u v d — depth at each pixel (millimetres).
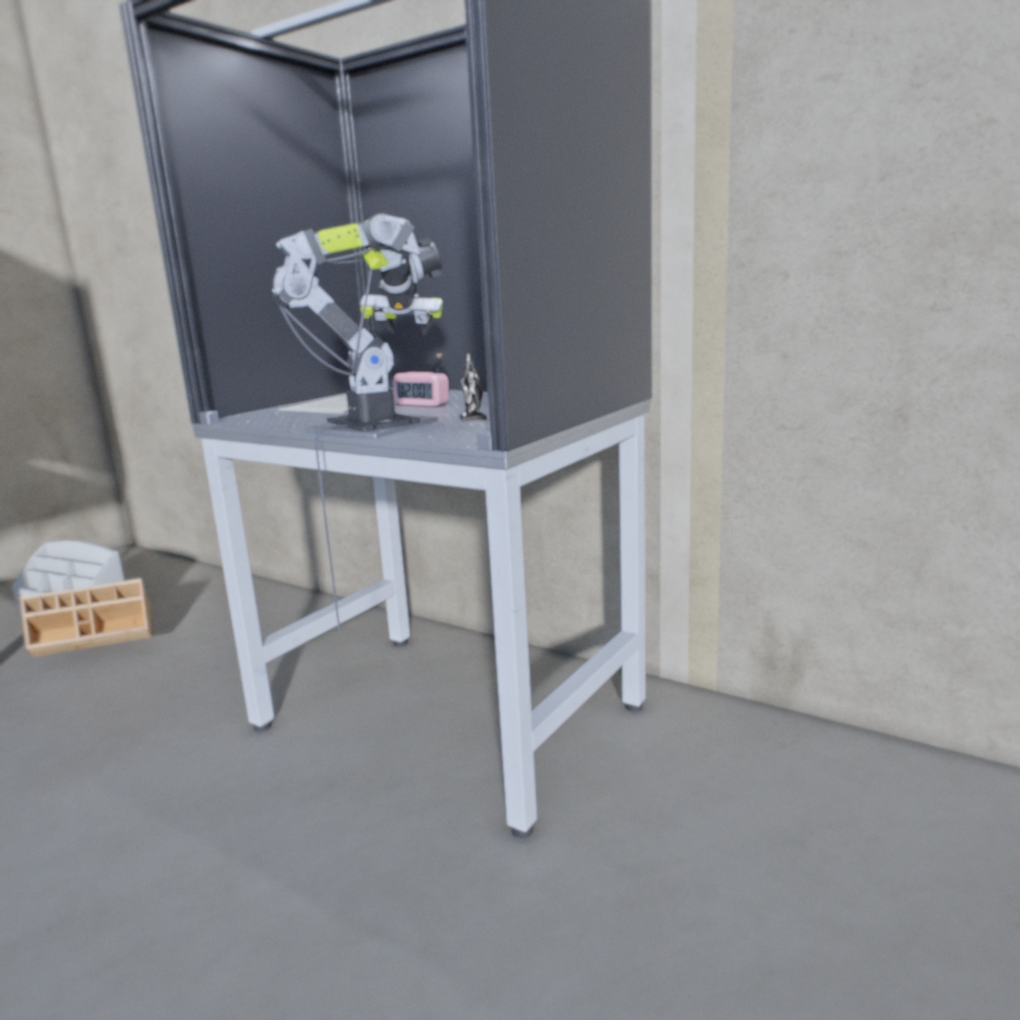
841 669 1854
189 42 1659
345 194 2073
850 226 1596
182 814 1680
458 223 1943
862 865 1439
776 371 1755
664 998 1196
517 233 1255
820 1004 1173
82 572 2542
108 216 2999
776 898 1374
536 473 1421
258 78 1811
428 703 2073
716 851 1492
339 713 2047
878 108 1515
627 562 1874
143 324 3059
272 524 2938
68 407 3283
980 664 1679
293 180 1927
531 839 1550
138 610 2429
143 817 1677
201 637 2547
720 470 1891
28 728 2054
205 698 2160
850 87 1531
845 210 1593
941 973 1213
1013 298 1475
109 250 3054
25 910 1437
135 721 2061
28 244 3083
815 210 1624
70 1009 1230
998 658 1656
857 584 1780
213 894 1451
